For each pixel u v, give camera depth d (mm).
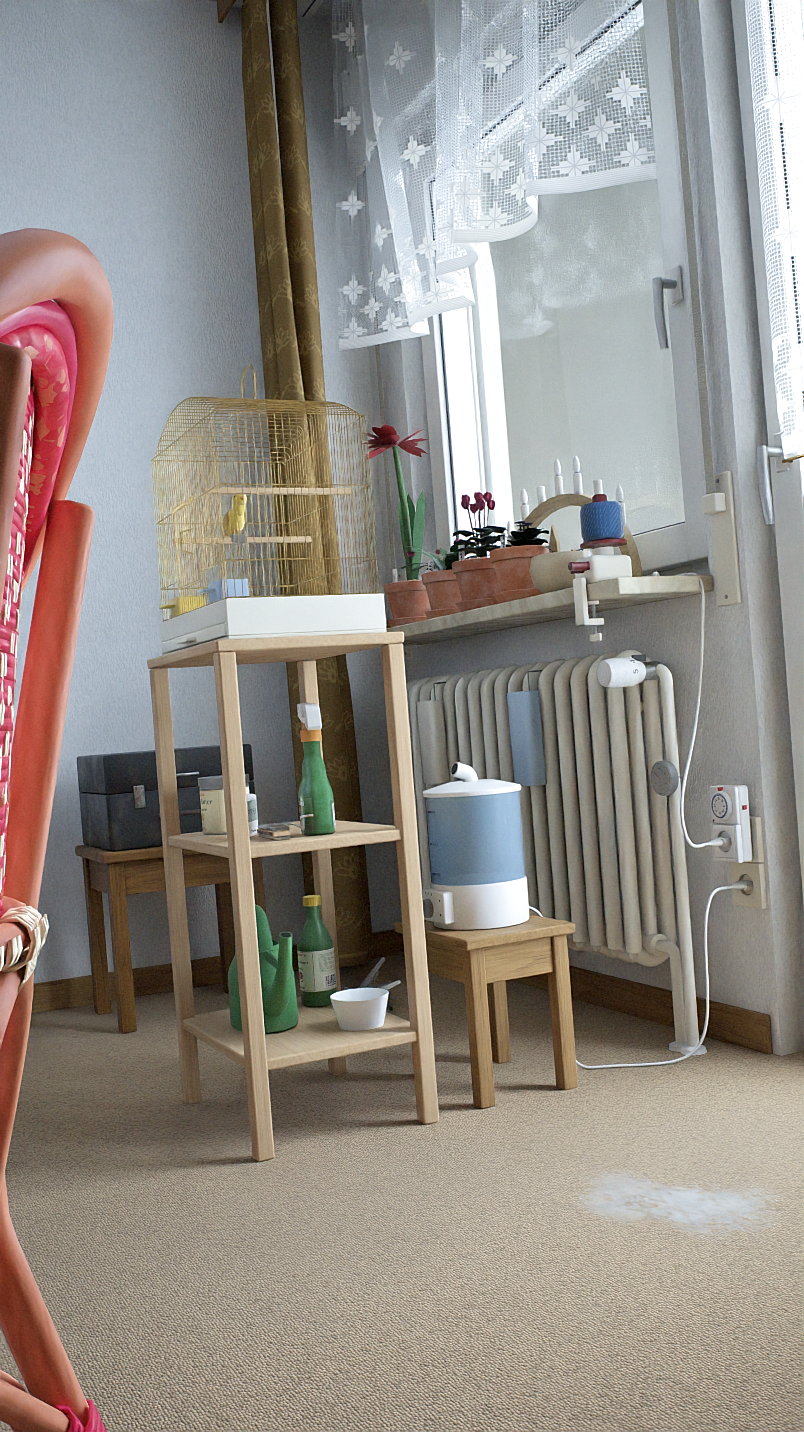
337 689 3224
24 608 3195
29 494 688
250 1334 1392
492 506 2872
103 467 3289
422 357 3461
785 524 2261
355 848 3212
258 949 2150
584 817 2549
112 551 3293
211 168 3435
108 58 3324
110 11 3329
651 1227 1596
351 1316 1418
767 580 2322
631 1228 1598
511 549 2646
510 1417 1187
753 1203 1645
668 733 2364
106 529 3288
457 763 2263
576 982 2864
